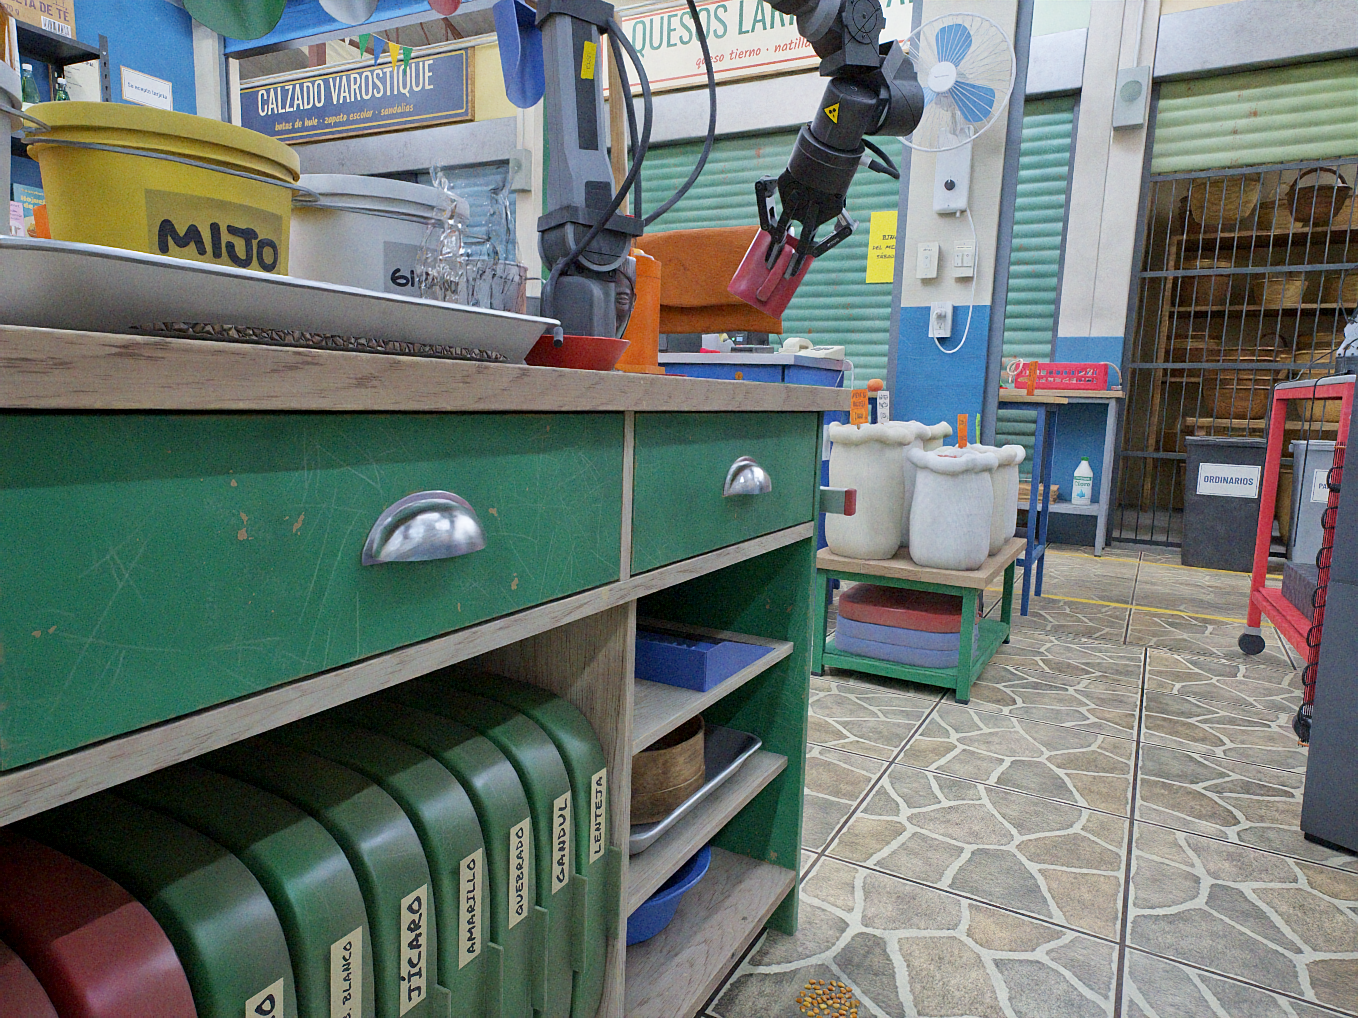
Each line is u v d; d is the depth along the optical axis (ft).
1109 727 7.109
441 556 1.762
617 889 2.806
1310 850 5.272
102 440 1.272
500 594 2.071
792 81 18.225
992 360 10.090
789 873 4.139
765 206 3.449
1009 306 16.951
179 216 2.098
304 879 1.893
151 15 15.233
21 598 1.202
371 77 23.492
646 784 3.390
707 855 3.755
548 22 2.604
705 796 3.626
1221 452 14.127
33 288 1.210
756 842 4.244
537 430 2.138
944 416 10.288
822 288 18.639
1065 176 16.298
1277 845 5.311
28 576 1.207
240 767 2.218
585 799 2.689
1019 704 7.561
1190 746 6.787
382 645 1.764
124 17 14.870
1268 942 4.347
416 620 1.840
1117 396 14.703
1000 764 6.289
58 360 1.127
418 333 1.782
